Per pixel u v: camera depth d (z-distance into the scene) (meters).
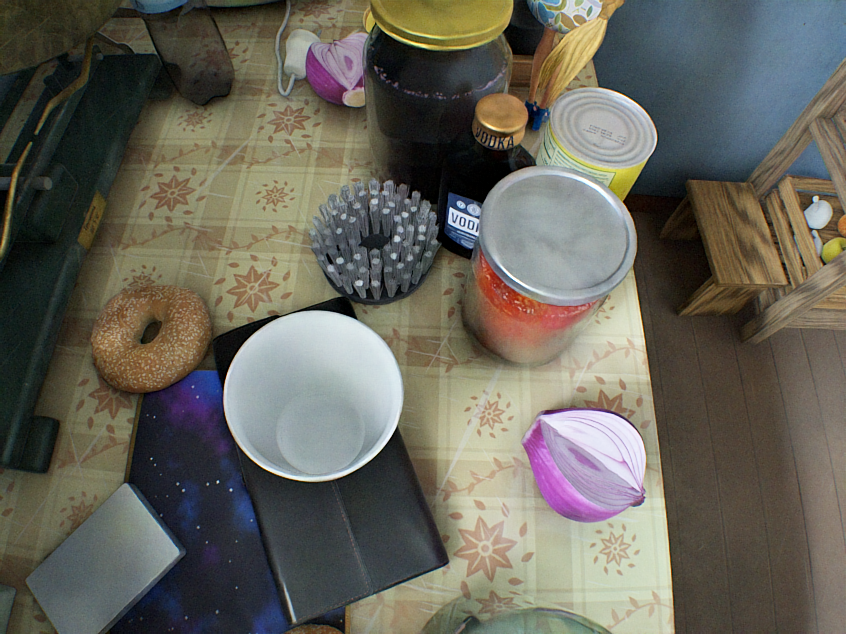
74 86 0.340
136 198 0.428
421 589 0.305
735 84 1.031
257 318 0.382
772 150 1.153
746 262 1.120
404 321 0.384
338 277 0.360
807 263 1.104
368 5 0.549
